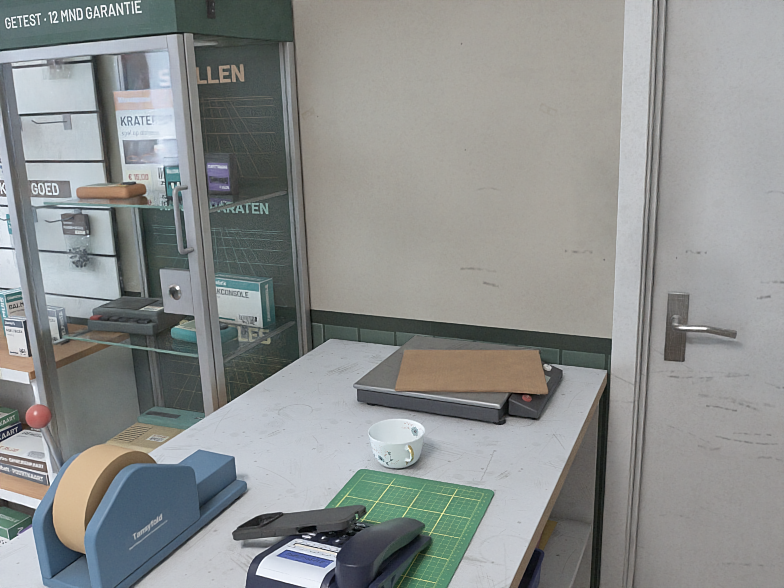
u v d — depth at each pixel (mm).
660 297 1548
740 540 1601
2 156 1584
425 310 1717
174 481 960
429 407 1358
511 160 1549
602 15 1407
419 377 1417
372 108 1649
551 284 1579
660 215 1508
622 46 1406
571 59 1450
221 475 1084
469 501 1069
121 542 878
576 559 1513
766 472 1543
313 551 886
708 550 1636
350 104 1669
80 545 874
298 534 931
